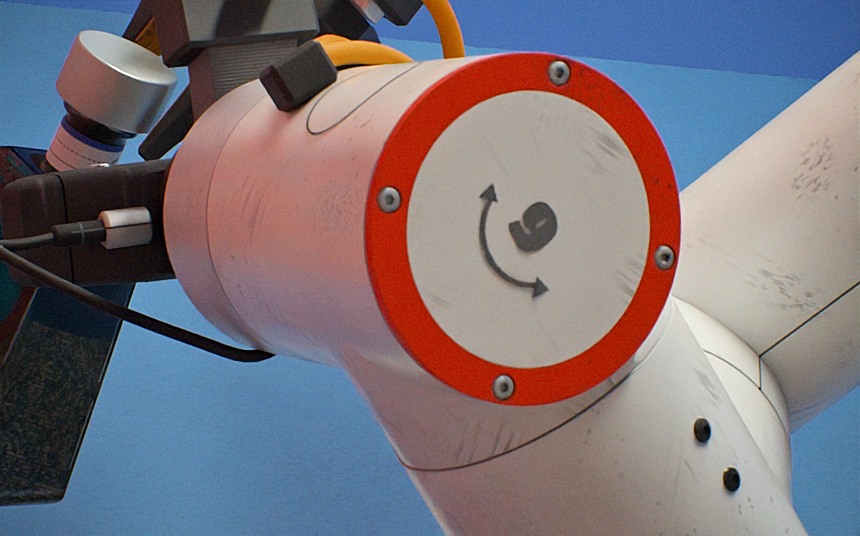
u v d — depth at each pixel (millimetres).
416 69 489
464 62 472
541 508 496
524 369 474
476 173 467
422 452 504
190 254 563
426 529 1006
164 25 611
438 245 463
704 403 509
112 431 1040
